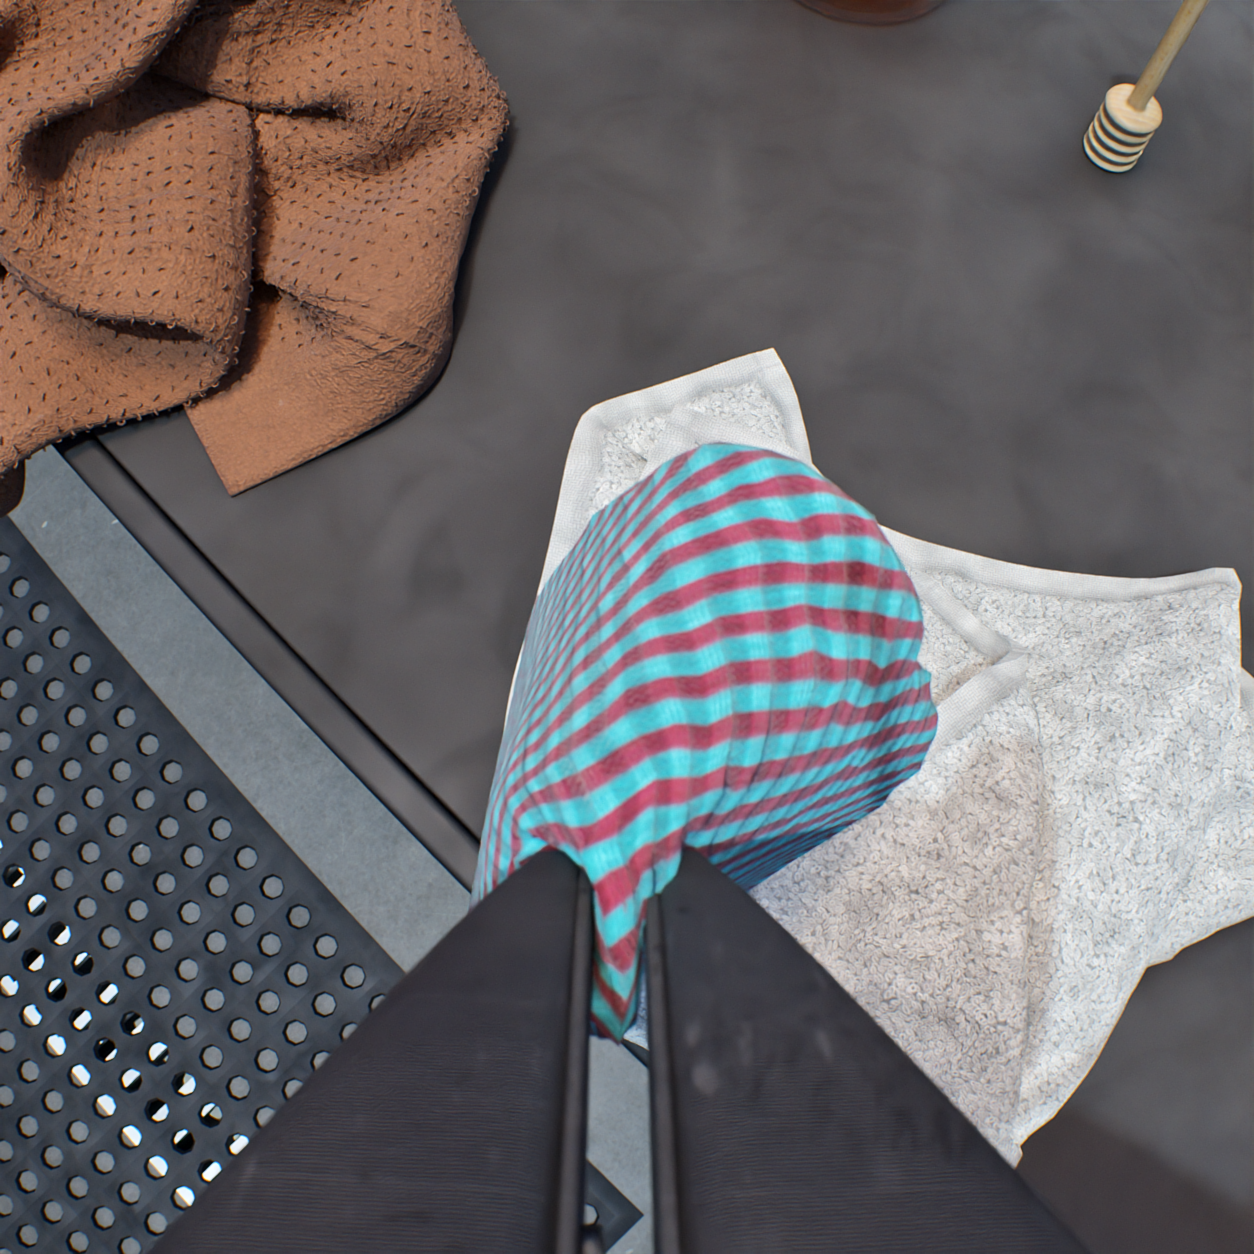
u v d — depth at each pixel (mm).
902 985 270
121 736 1237
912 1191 68
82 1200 1106
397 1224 65
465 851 321
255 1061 1152
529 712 135
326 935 1190
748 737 114
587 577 143
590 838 102
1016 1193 68
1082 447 355
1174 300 370
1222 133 390
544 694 131
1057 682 310
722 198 377
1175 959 314
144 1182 1114
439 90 345
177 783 1224
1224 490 352
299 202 361
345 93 342
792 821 140
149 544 343
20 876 1277
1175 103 393
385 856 1213
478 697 332
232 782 1231
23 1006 1159
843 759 136
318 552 343
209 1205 66
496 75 389
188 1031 1161
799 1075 79
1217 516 350
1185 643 302
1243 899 306
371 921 1195
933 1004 268
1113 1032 309
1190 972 313
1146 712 294
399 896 1203
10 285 346
